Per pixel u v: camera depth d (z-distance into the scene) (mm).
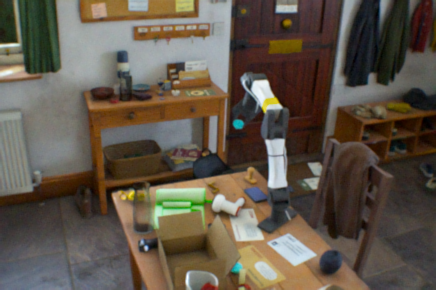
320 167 3966
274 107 1832
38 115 3082
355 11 3723
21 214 3145
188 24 3215
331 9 3663
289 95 3851
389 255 2913
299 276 1617
